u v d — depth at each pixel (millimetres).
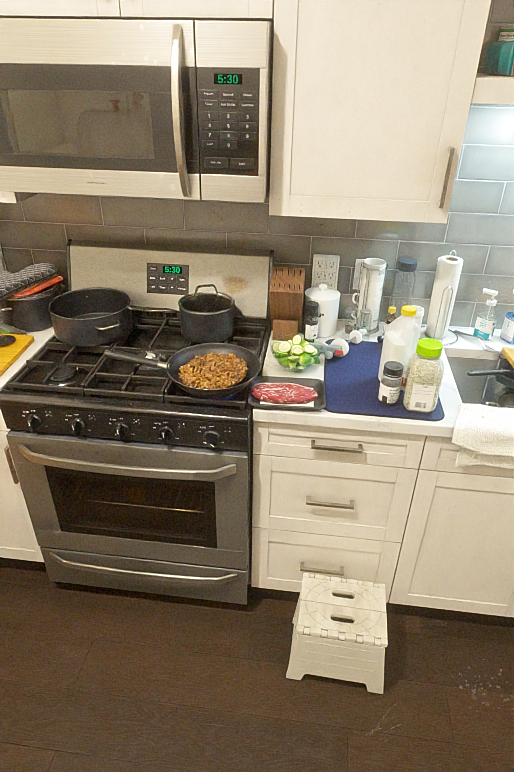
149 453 1630
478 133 1677
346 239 1902
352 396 1610
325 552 1857
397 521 1730
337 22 1306
